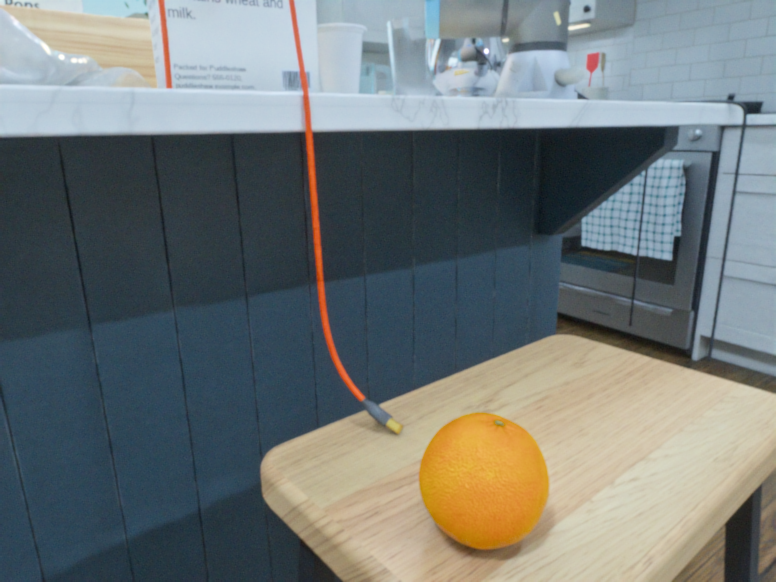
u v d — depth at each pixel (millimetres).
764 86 2359
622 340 2407
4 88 332
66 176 615
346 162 815
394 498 377
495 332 1088
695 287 2127
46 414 653
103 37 772
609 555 323
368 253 872
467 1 815
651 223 2111
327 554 355
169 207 685
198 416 765
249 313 777
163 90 382
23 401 637
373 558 325
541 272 1131
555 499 373
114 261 661
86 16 755
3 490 644
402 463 417
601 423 468
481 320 1057
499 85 876
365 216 855
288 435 857
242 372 789
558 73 825
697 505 365
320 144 785
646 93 2772
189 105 394
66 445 673
